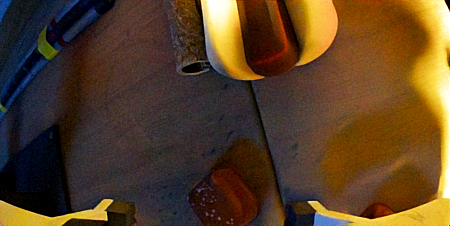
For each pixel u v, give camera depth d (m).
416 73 0.113
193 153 0.175
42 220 0.066
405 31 0.116
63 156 0.255
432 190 0.102
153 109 0.194
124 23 0.221
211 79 0.173
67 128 0.253
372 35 0.126
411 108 0.114
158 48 0.197
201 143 0.172
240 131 0.160
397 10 0.118
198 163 0.172
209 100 0.172
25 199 0.227
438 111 0.105
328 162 0.134
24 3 0.334
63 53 0.274
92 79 0.236
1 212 0.060
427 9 0.106
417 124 0.112
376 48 0.125
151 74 0.198
